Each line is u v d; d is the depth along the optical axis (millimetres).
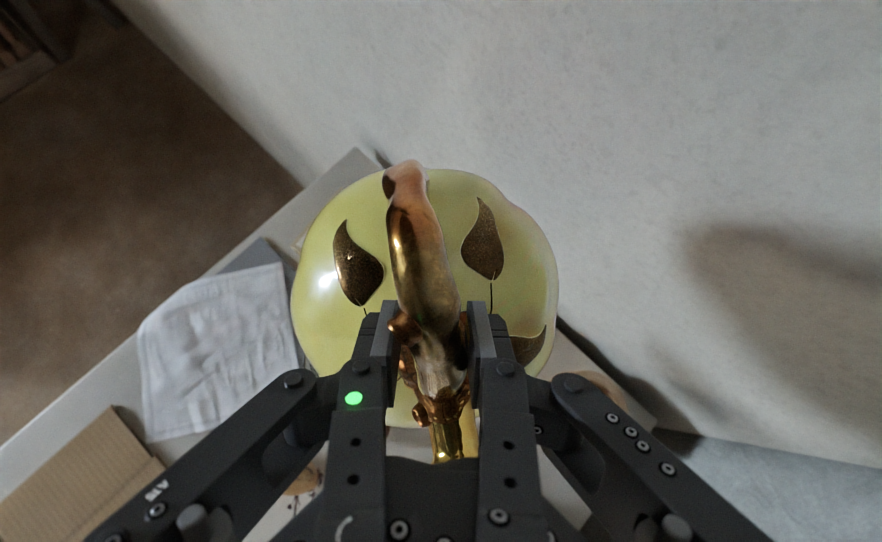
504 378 113
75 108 1506
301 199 618
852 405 309
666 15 209
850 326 261
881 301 235
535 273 190
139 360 541
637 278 391
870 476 338
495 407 103
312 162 1064
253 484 96
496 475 80
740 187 247
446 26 332
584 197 361
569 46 263
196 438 522
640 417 558
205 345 548
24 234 1370
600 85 267
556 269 220
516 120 353
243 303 566
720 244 290
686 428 560
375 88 502
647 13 215
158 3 1031
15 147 1452
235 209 1432
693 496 82
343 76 545
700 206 278
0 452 507
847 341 271
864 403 299
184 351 545
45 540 478
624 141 285
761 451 444
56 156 1451
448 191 193
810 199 223
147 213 1412
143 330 551
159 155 1473
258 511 99
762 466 429
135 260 1366
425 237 122
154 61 1578
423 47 374
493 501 75
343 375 114
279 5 530
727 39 197
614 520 95
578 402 105
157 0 1015
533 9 262
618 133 284
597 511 101
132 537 74
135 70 1563
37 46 1500
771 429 411
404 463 91
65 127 1483
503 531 68
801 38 177
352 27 438
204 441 93
